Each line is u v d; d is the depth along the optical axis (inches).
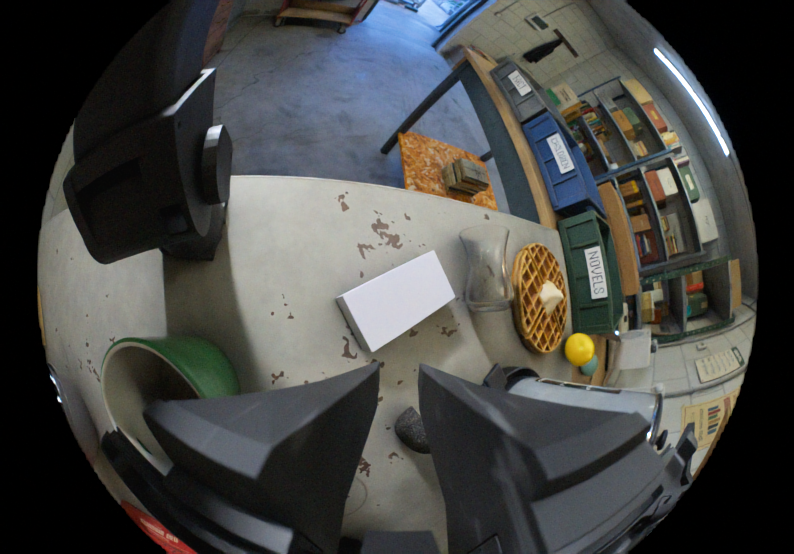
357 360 7.65
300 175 43.41
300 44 47.38
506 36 65.83
